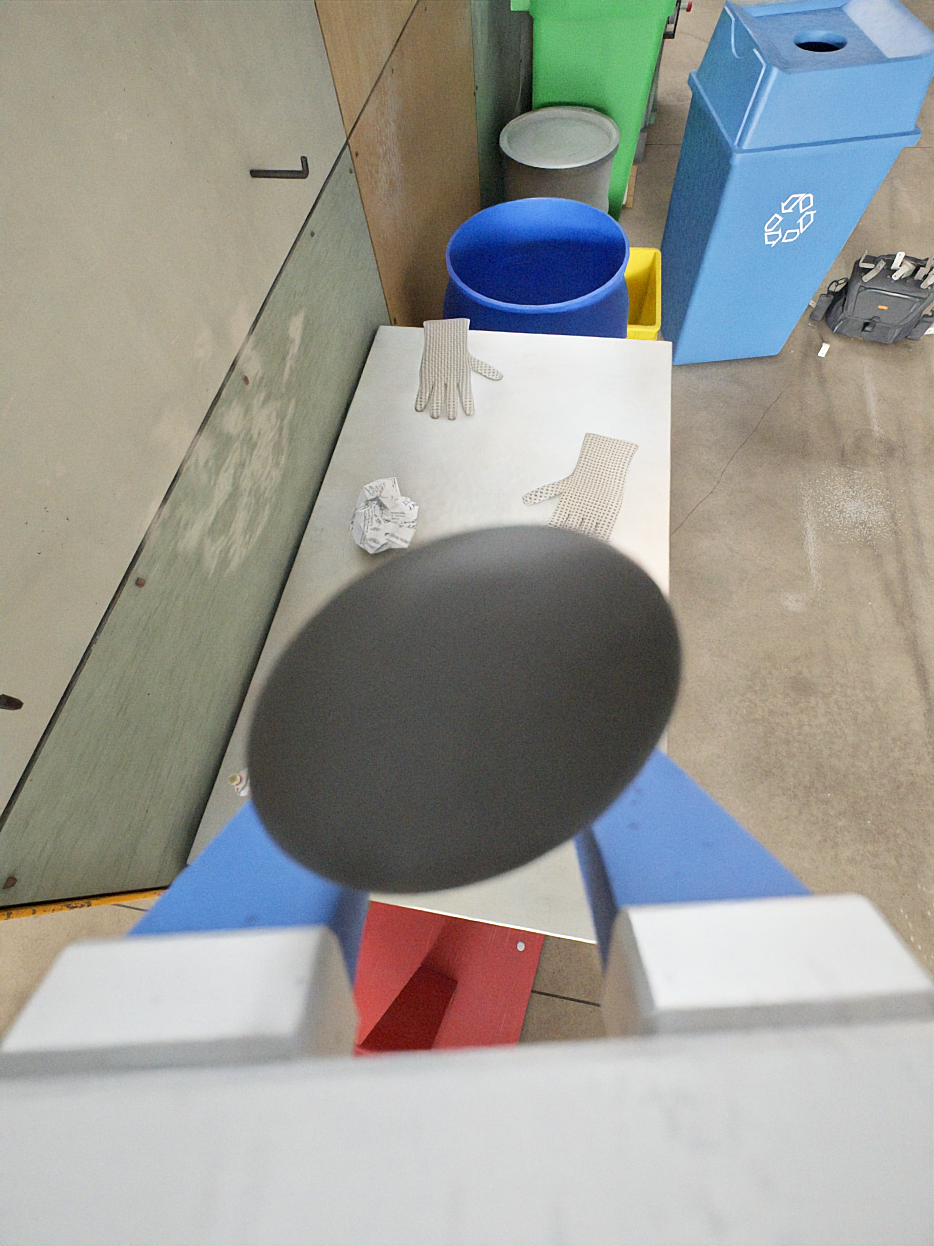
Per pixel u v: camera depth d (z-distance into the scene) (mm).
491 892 582
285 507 764
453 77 1326
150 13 442
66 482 419
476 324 1099
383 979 1213
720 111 1427
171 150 481
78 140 395
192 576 582
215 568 621
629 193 2511
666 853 63
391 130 978
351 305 900
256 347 647
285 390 725
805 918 53
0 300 355
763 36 1349
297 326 735
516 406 892
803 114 1309
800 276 1703
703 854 63
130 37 427
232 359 604
